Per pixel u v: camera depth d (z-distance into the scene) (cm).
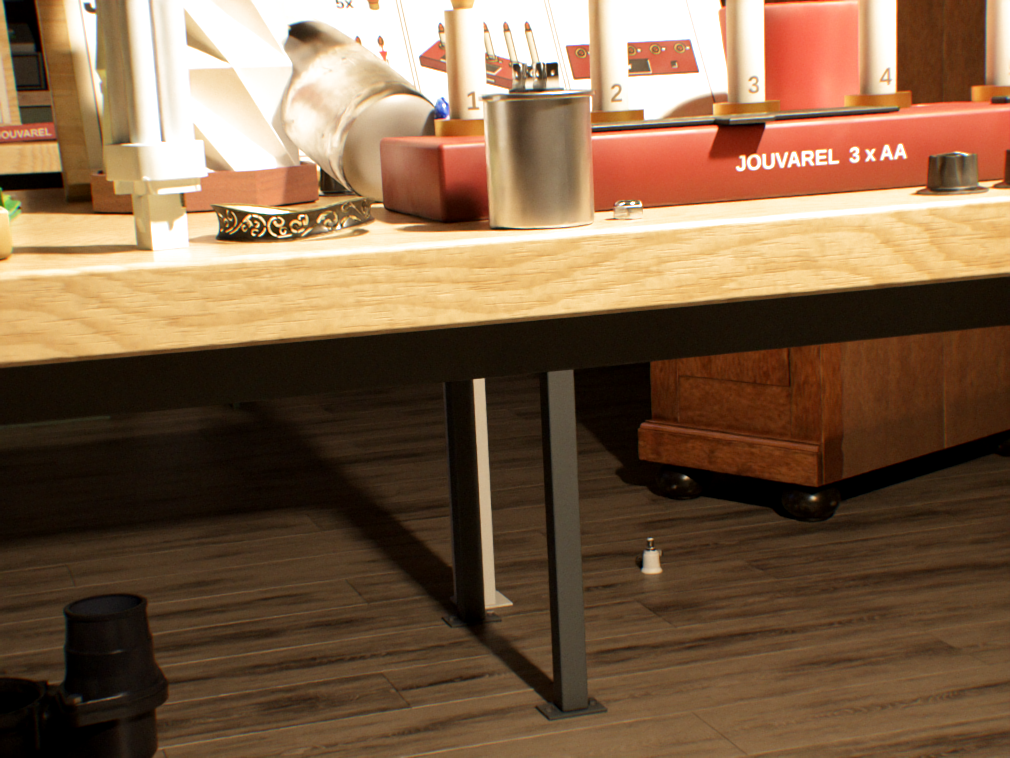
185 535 391.5
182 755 263.6
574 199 79.1
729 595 328.4
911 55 378.6
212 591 347.3
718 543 364.0
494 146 79.2
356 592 341.6
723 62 126.4
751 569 344.5
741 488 409.7
